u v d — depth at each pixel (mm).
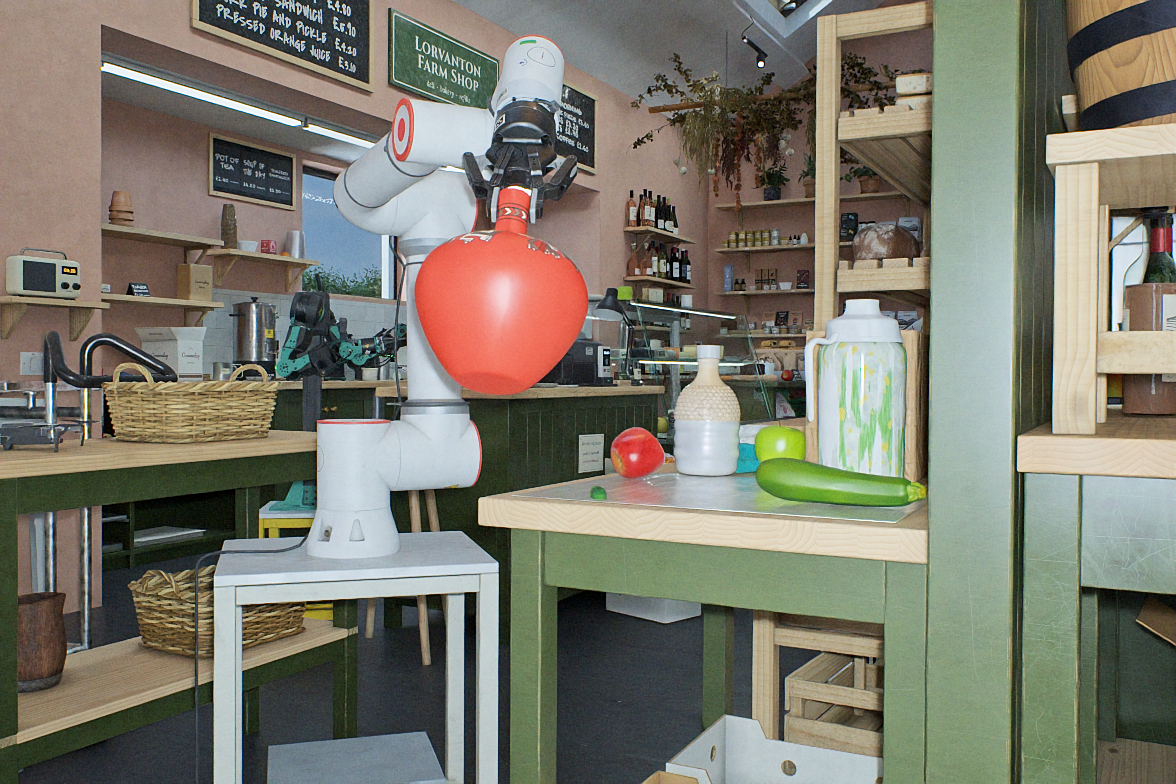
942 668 1037
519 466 3741
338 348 3526
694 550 1222
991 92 1010
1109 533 995
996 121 1008
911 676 1100
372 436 1663
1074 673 1000
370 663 3444
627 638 3787
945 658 1036
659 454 1522
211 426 2322
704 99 8037
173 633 2346
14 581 1831
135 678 2164
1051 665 1009
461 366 1078
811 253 9589
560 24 7126
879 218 9299
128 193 5269
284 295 6503
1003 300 1007
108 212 5408
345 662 2596
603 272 8140
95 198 4214
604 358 4335
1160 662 2412
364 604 4315
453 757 1901
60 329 4086
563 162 1214
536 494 1341
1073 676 1000
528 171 1208
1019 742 1080
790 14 8929
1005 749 1011
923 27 1883
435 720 2884
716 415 1575
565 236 8216
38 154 3996
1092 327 1007
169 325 5754
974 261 1019
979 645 1021
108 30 4308
